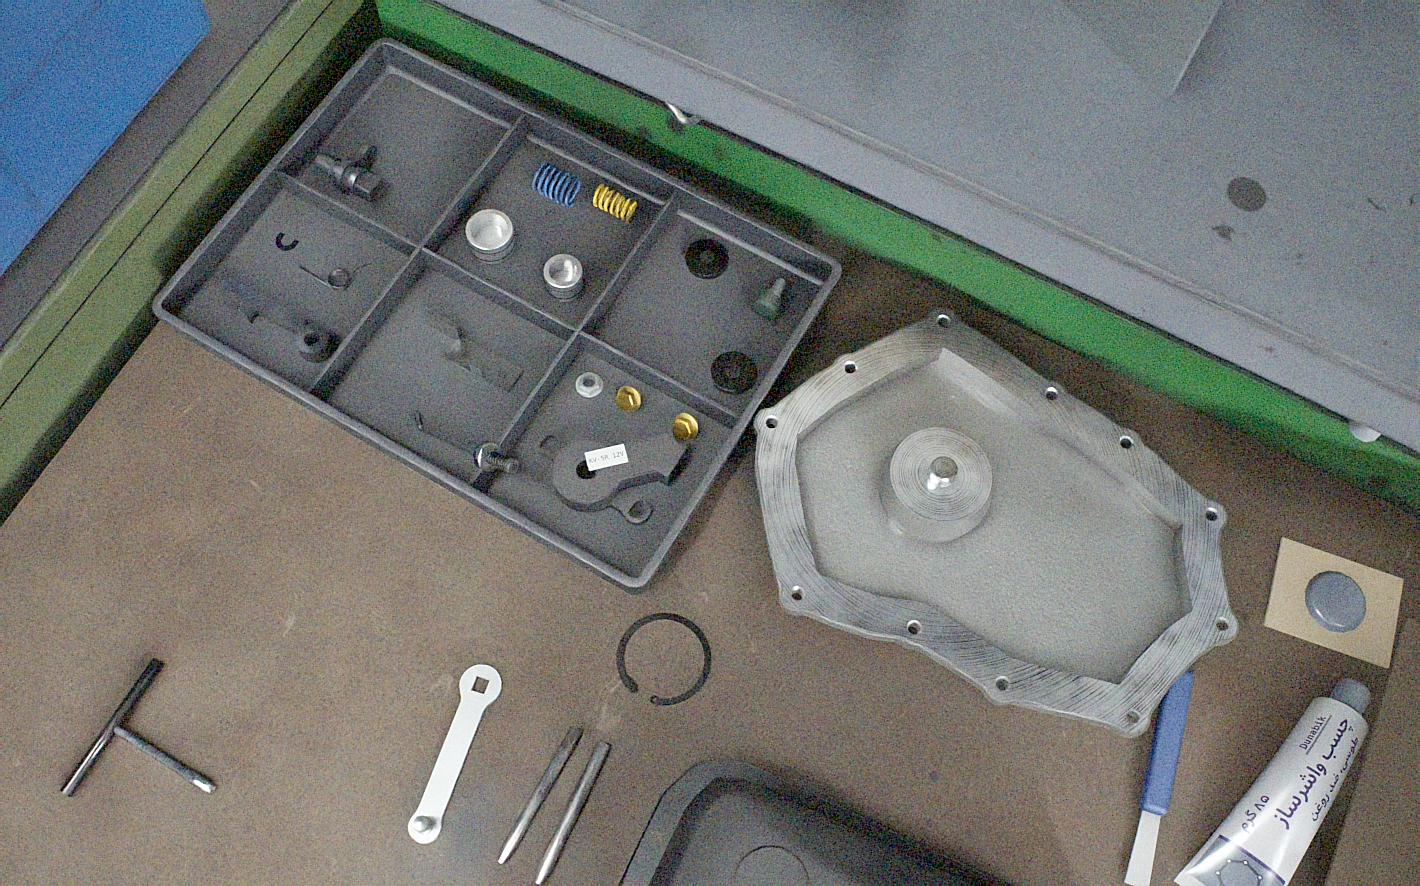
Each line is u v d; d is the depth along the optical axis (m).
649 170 0.889
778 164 0.862
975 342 0.842
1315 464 0.840
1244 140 0.409
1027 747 0.773
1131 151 0.406
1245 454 0.848
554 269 0.877
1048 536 0.810
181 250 0.904
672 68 0.426
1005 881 0.737
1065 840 0.752
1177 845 0.752
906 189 0.419
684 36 0.421
